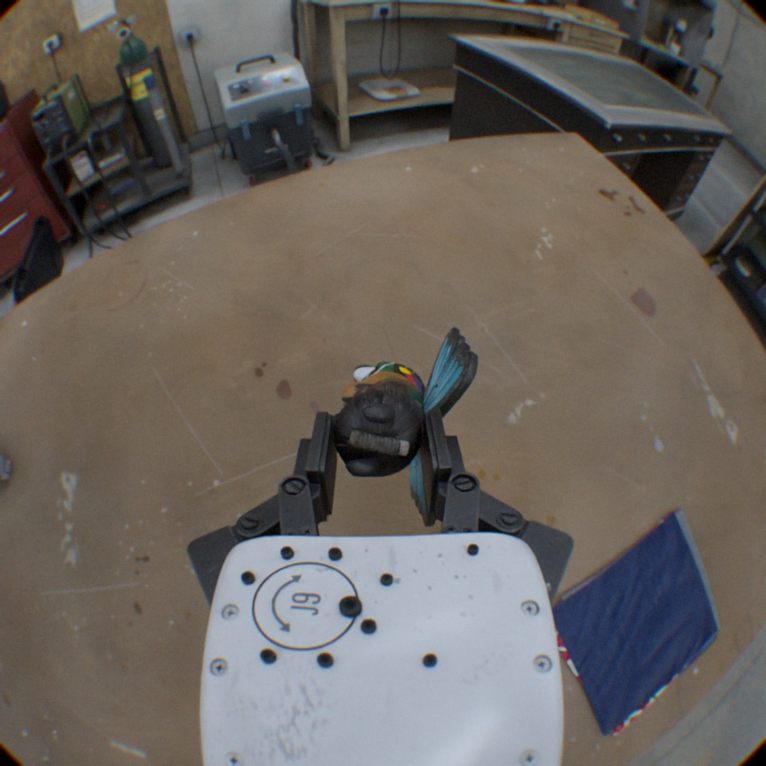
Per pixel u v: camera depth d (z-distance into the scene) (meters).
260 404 0.381
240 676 0.075
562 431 0.370
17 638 0.236
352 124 2.010
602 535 0.323
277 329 0.418
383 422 0.160
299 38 1.559
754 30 1.097
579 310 0.436
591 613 0.286
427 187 0.528
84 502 0.327
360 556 0.110
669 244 0.507
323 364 0.400
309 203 0.510
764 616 0.248
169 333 0.417
